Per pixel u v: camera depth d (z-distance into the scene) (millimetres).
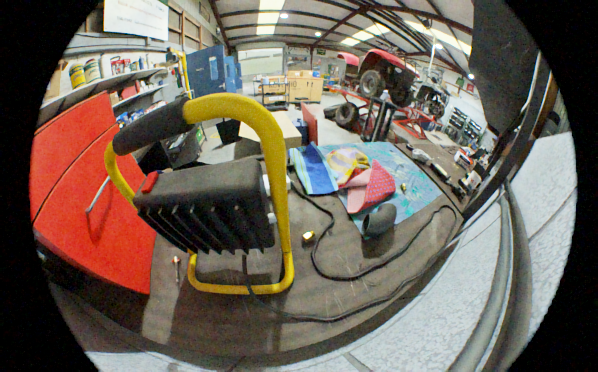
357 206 326
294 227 286
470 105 3053
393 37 4124
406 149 622
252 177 111
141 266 131
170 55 827
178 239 125
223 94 60
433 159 598
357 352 108
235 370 83
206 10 1294
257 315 159
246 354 102
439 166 490
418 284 261
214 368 72
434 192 381
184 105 54
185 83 1772
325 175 389
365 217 284
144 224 183
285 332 143
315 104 4636
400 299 252
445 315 68
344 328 147
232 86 4153
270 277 211
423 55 4292
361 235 276
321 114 3719
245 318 152
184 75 1634
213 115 63
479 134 3111
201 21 1427
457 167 596
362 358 87
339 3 2378
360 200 336
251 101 67
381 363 58
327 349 153
